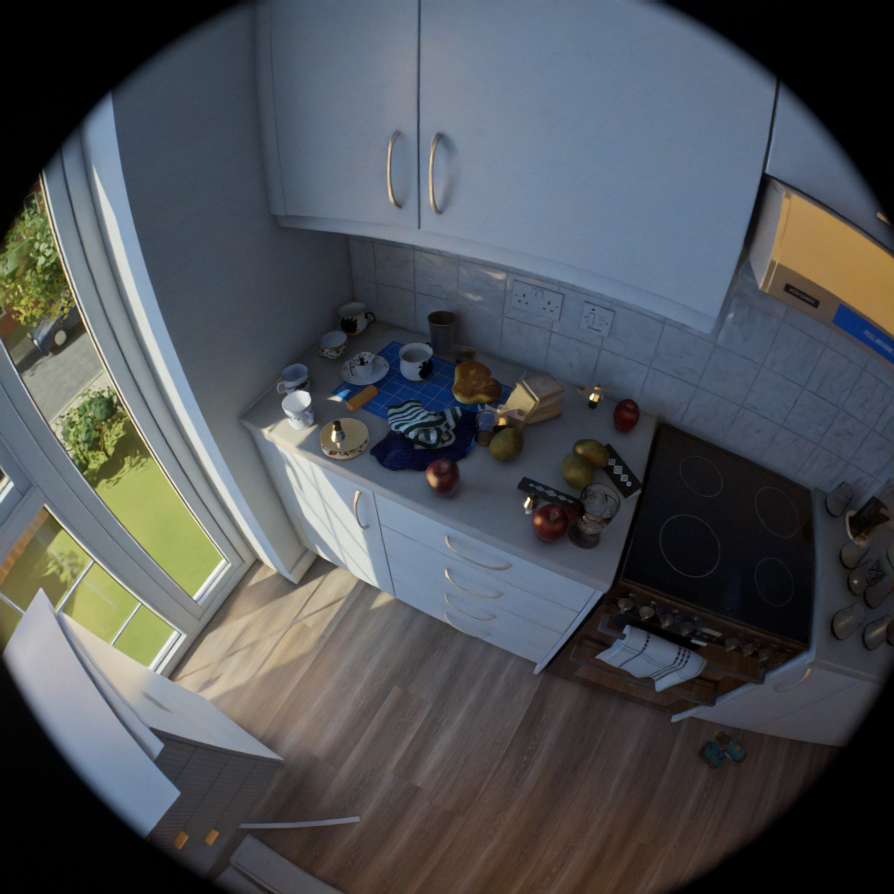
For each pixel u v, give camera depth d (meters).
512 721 1.471
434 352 1.401
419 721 1.469
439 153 0.714
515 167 0.676
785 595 0.862
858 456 0.908
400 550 1.318
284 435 1.171
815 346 0.827
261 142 0.836
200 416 1.085
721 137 0.456
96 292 0.803
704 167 0.510
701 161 0.506
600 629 1.023
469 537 1.070
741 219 0.535
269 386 1.294
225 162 0.782
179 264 0.816
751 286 0.845
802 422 0.979
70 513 0.906
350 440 1.139
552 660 1.562
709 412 1.147
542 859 1.061
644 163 0.562
